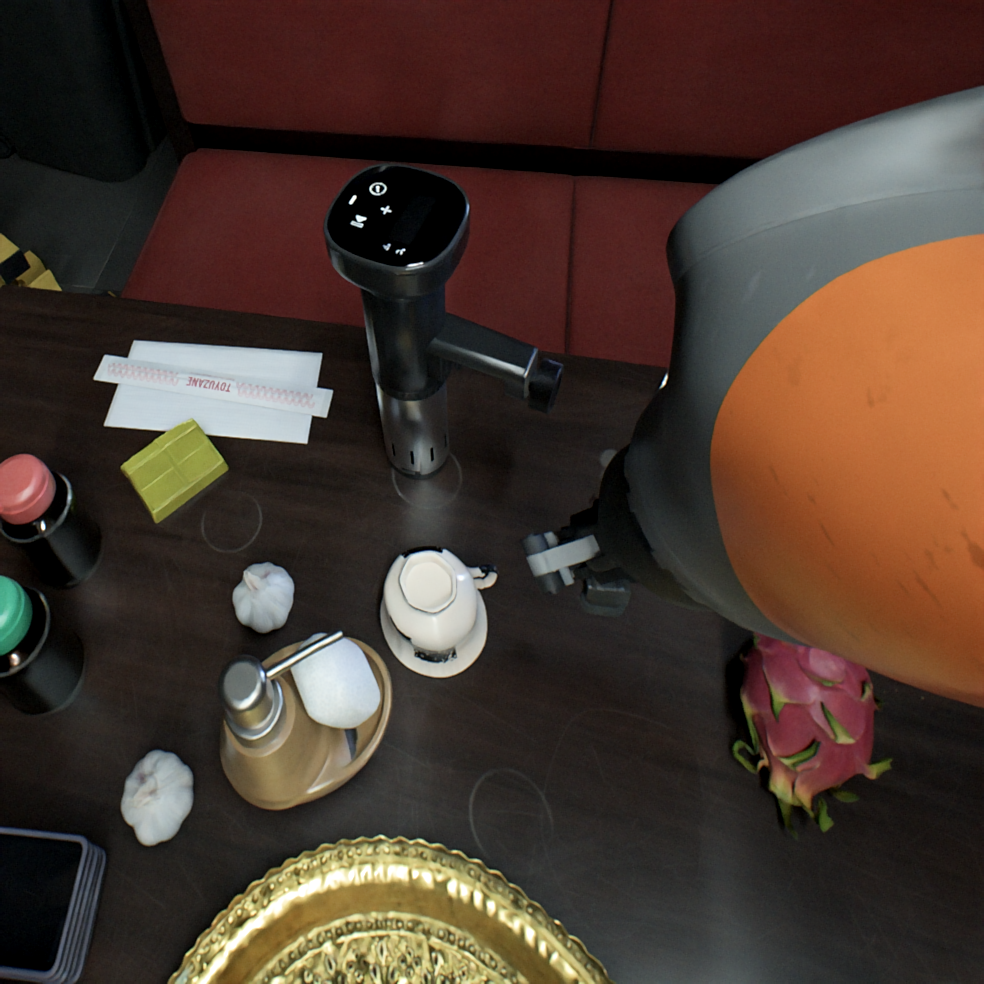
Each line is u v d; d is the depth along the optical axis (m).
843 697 0.624
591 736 0.690
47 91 2.035
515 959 0.615
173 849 0.680
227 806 0.691
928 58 1.134
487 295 1.306
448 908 0.630
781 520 0.259
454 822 0.667
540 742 0.691
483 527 0.798
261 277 1.383
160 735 0.727
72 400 0.945
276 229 1.447
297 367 0.932
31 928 0.621
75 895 0.619
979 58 1.121
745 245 0.290
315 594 0.779
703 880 0.635
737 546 0.289
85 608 0.800
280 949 0.635
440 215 0.610
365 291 0.654
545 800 0.669
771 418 0.257
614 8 1.177
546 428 0.852
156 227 1.501
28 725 0.747
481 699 0.713
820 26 1.131
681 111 1.266
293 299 1.346
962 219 0.263
